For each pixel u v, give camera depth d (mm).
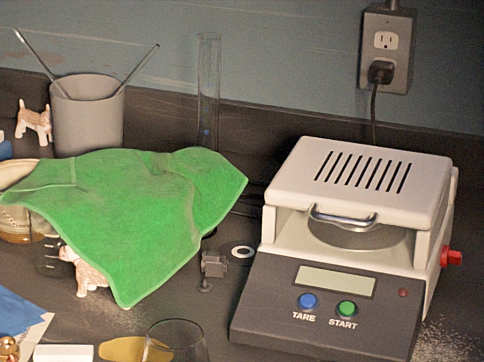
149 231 1514
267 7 1807
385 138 1816
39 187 1560
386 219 1419
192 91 1901
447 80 1771
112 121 1788
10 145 1751
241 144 1891
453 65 1759
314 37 1805
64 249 1499
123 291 1472
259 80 1860
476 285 1560
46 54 1951
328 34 1796
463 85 1767
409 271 1440
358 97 1823
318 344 1381
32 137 1931
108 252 1481
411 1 1739
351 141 1834
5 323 1441
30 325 1442
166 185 1570
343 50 1800
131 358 1392
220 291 1529
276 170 1848
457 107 1784
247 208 1733
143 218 1523
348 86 1821
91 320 1461
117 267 1467
